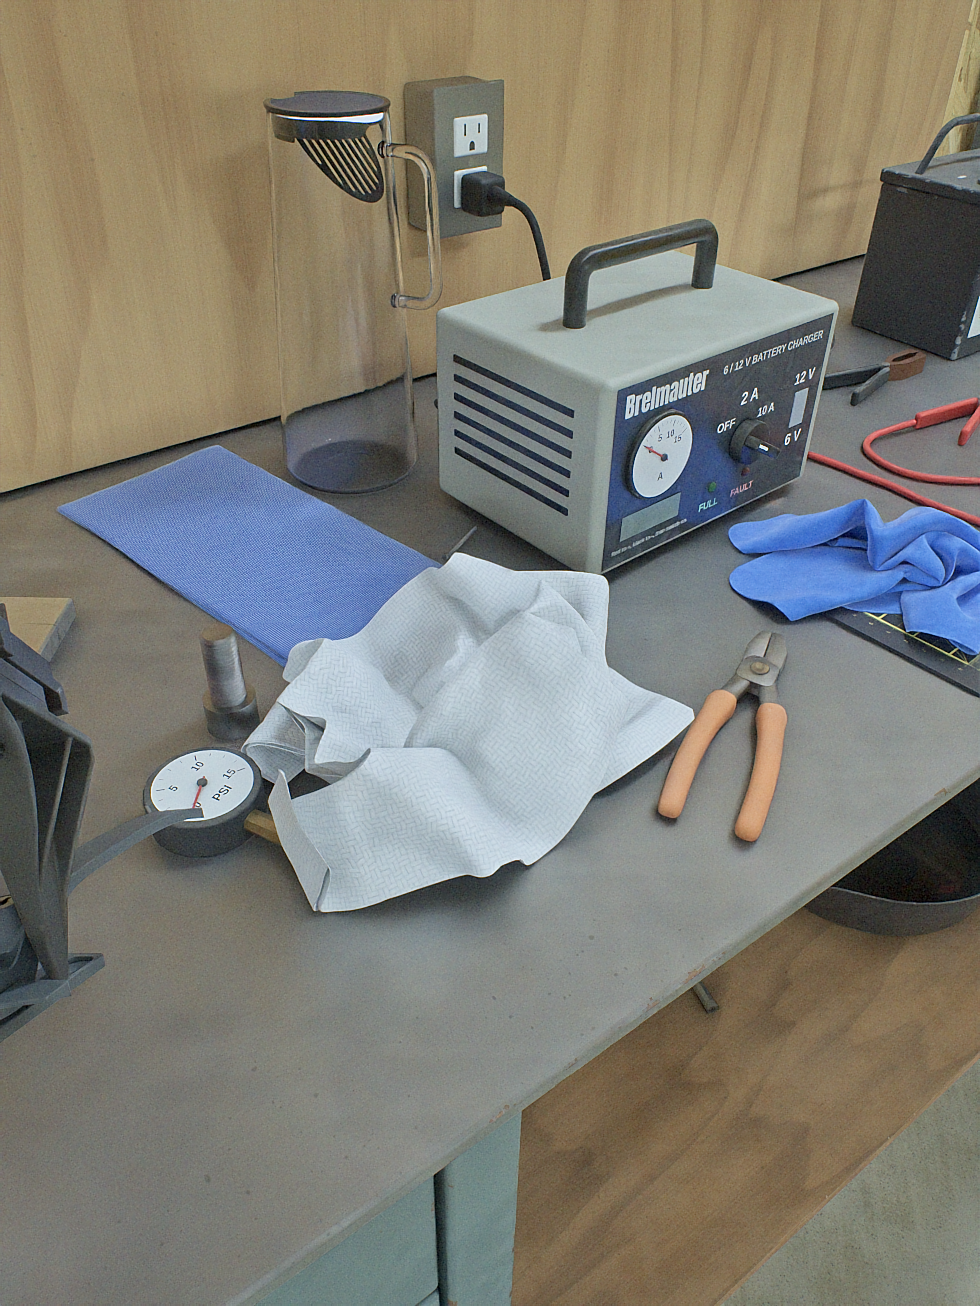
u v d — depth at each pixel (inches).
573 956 18.79
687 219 43.60
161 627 26.67
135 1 27.53
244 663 25.52
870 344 42.84
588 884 20.12
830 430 36.31
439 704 21.00
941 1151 52.19
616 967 18.61
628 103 38.83
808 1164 44.65
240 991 18.15
